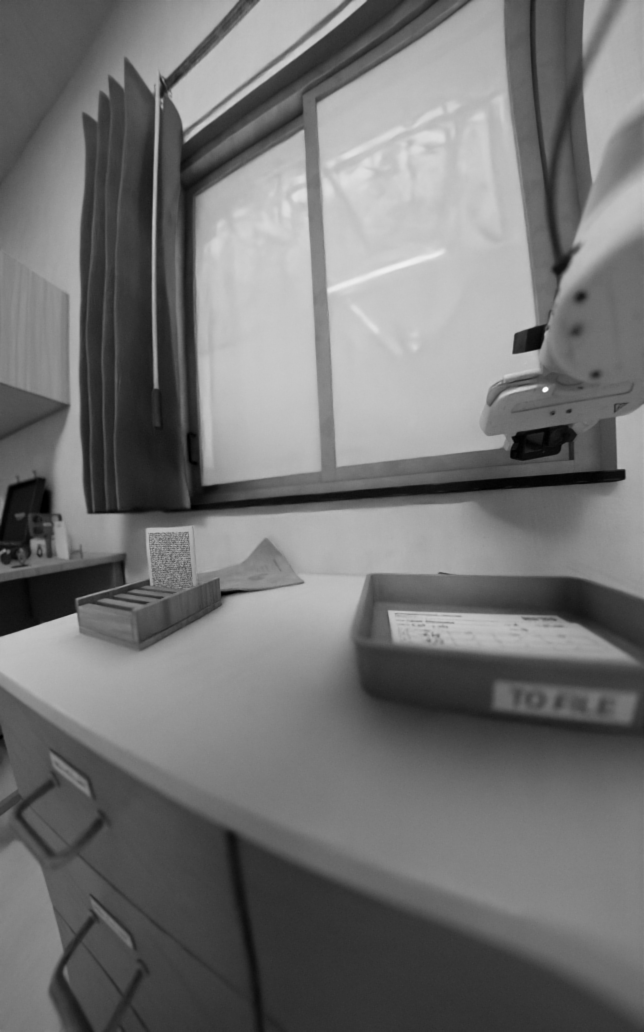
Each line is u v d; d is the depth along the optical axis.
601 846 0.076
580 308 0.130
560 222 0.385
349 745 0.132
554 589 0.265
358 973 0.100
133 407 0.547
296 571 0.580
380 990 0.096
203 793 0.109
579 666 0.117
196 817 0.131
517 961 0.074
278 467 0.670
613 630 0.207
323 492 0.576
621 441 0.361
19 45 0.776
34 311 0.766
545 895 0.066
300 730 0.144
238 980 0.134
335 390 0.570
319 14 0.477
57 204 0.895
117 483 0.529
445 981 0.084
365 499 0.513
